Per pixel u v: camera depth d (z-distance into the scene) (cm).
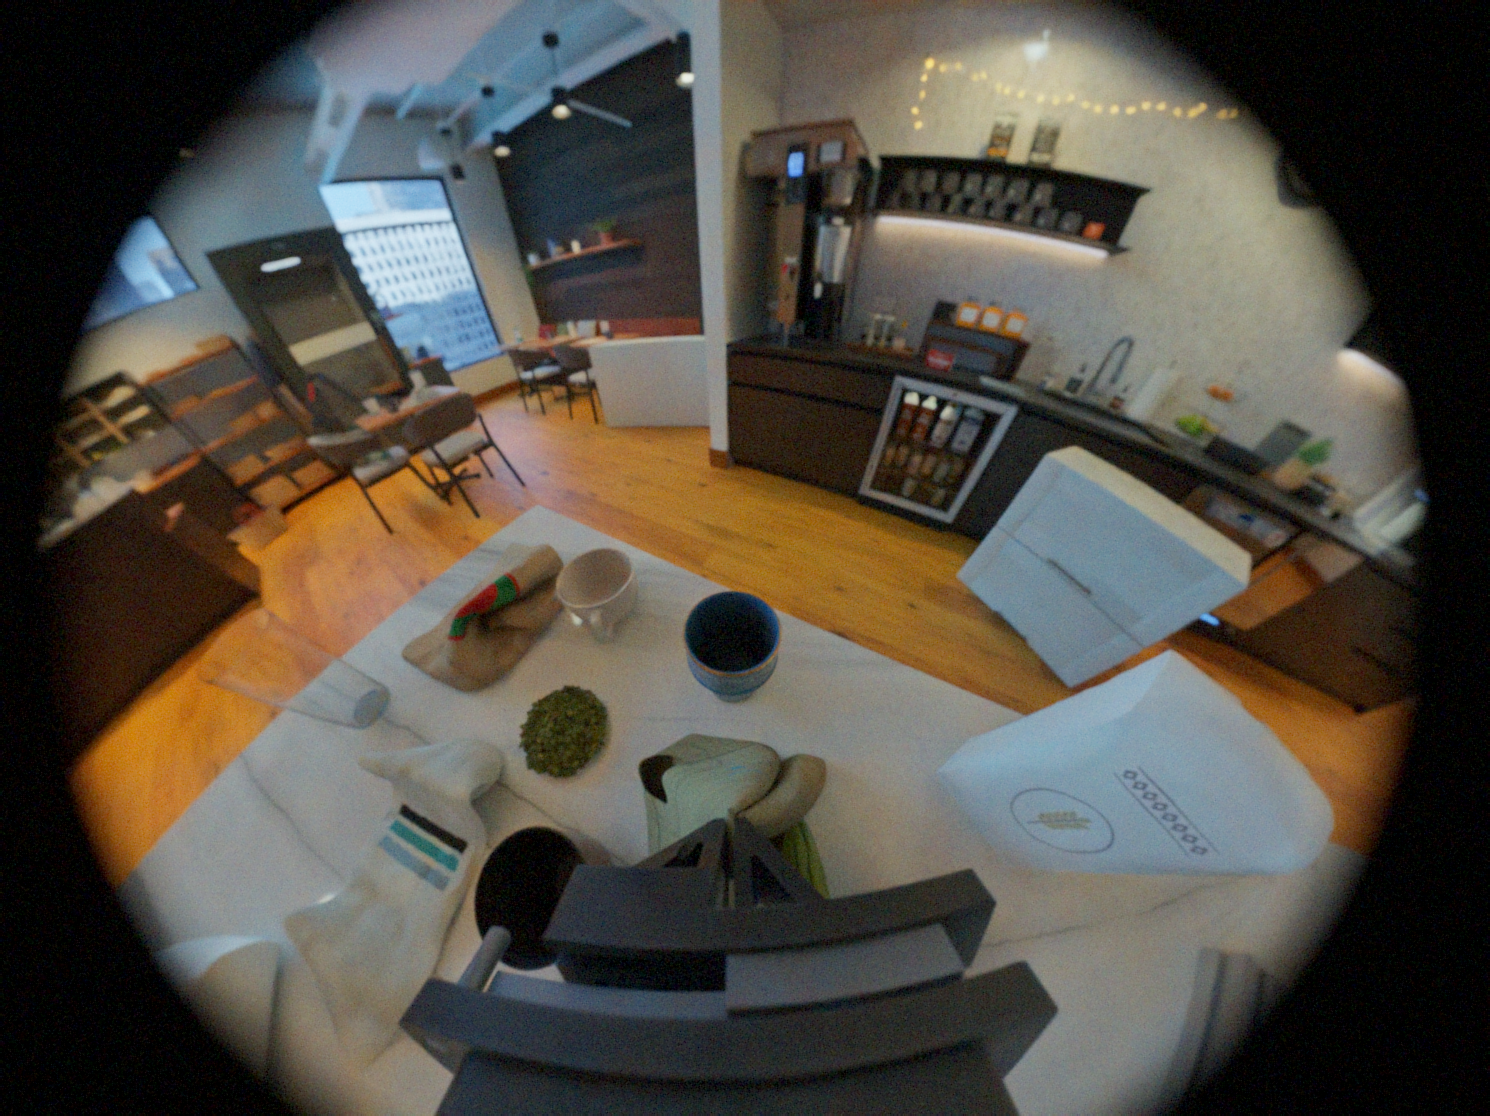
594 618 29.1
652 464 233.0
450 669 27.3
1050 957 13.8
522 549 40.6
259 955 9.5
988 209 95.5
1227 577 53.1
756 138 94.1
